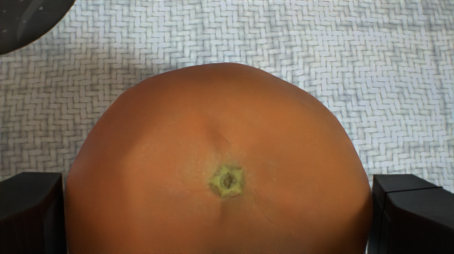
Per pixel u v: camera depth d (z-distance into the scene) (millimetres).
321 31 193
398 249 129
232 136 126
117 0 191
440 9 199
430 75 192
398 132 186
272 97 132
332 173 128
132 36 188
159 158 126
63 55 184
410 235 126
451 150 185
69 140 177
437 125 187
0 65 182
